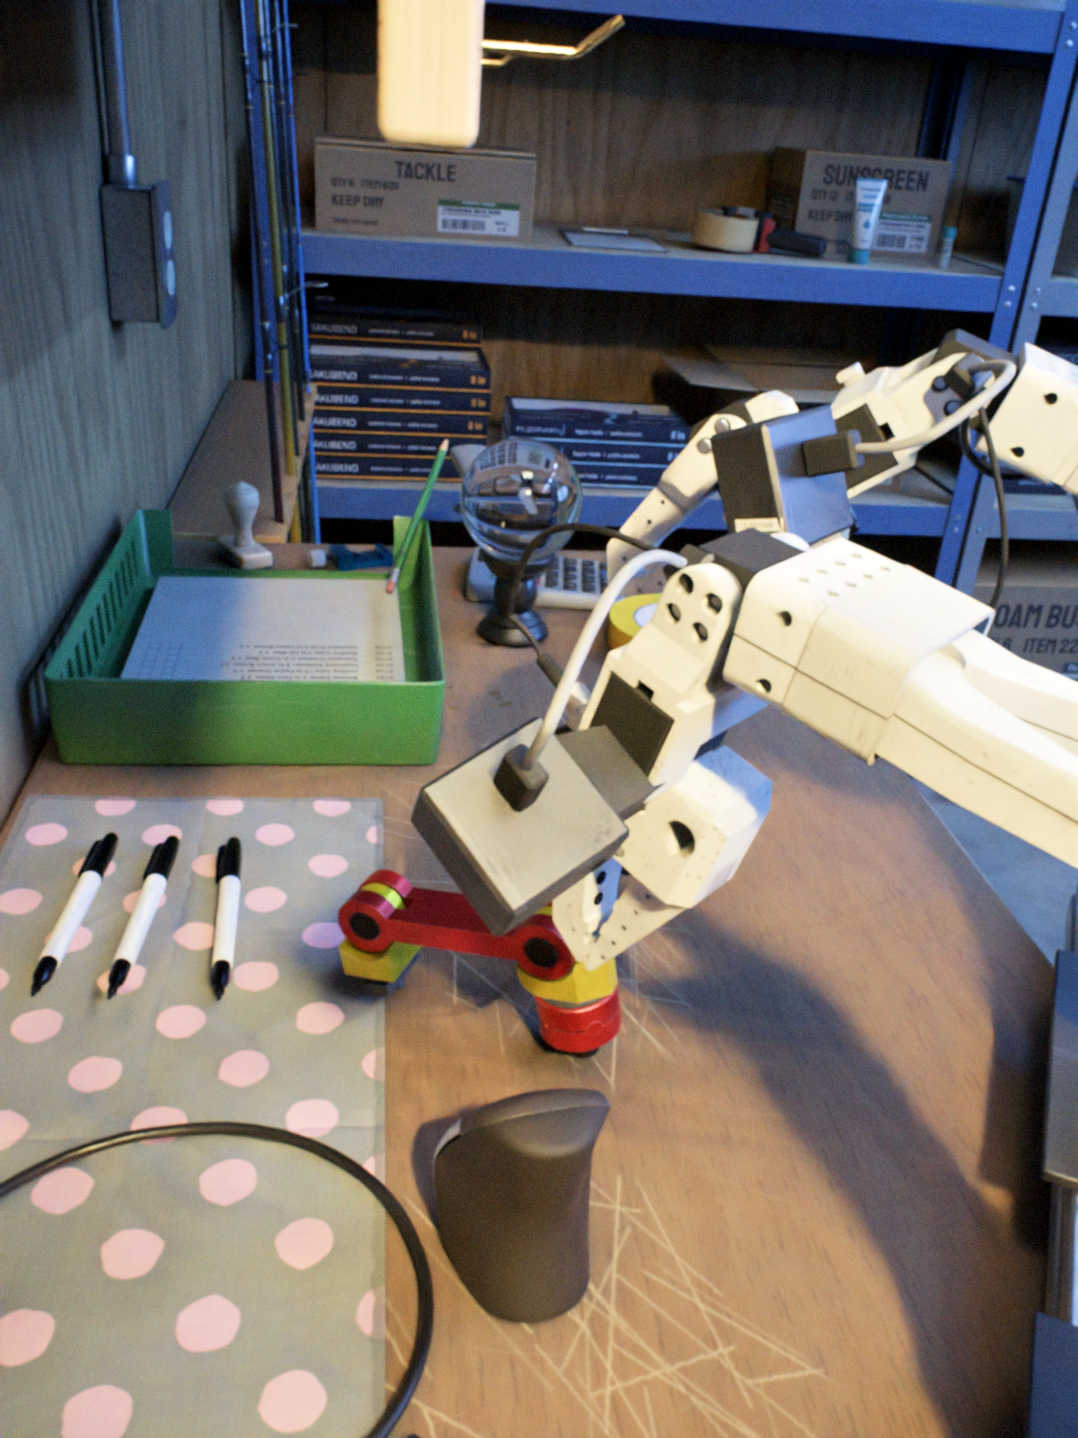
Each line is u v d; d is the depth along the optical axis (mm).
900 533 2181
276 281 1347
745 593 321
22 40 767
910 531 2181
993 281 1995
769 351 2403
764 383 2348
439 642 855
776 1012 627
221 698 783
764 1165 536
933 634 309
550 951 552
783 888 728
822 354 2417
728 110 2243
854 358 2410
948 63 2246
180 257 1390
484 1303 461
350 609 1023
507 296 2347
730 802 373
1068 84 1867
